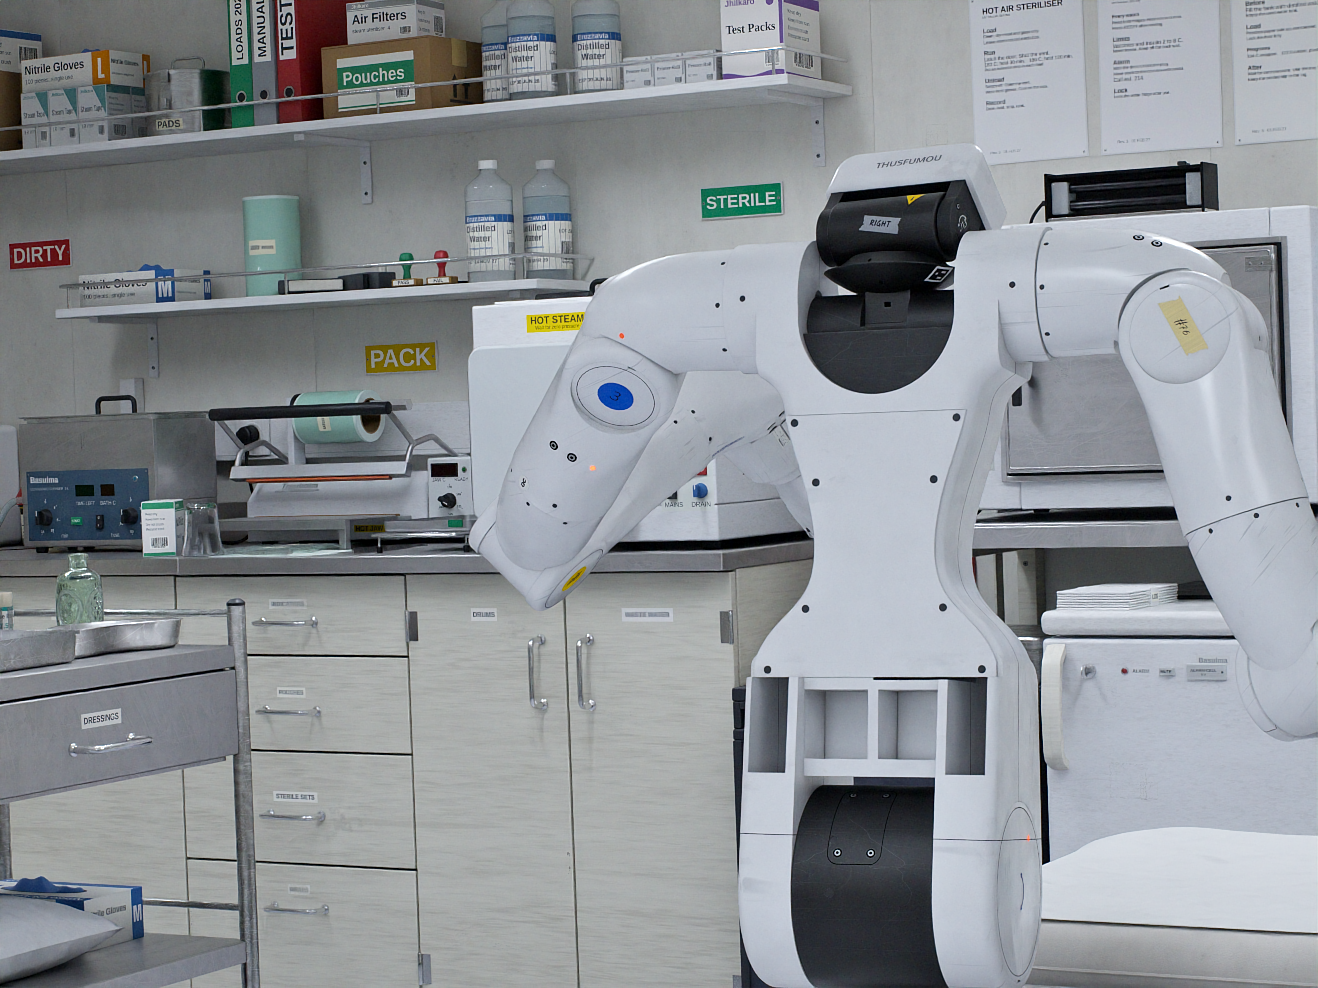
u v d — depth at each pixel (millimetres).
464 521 5090
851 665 2215
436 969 5081
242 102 5609
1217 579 2122
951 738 2176
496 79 5332
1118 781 4348
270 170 5899
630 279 2331
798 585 4982
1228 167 4938
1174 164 4984
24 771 3501
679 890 4841
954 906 2140
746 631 4812
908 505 2209
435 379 5727
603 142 5523
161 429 5593
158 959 3767
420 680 5073
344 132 5592
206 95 5750
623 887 4893
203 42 5967
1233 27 4922
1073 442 4536
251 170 5921
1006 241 2213
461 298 5653
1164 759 4312
